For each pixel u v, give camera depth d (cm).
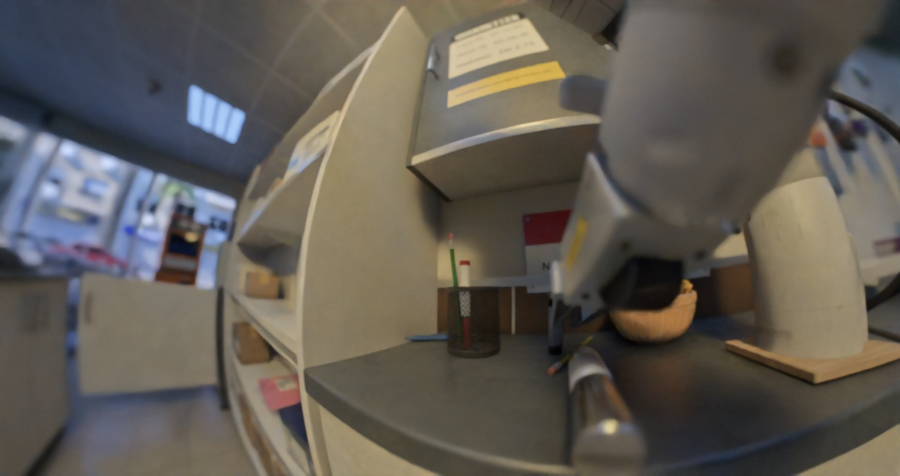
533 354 23.7
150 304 37.4
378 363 20.3
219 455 31.5
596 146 26.1
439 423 10.1
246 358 61.0
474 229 46.7
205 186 141.2
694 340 14.0
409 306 37.0
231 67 55.2
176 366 43.4
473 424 9.9
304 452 22.5
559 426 8.6
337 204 24.1
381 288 30.8
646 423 6.2
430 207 47.6
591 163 8.1
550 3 10.3
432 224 47.9
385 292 31.6
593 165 7.9
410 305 37.3
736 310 16.4
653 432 5.3
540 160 32.2
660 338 16.0
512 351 26.0
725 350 8.8
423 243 43.6
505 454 7.0
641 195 5.3
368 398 12.3
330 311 21.8
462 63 36.6
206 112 73.5
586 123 22.0
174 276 92.3
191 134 83.7
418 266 41.1
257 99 86.9
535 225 40.1
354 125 26.3
